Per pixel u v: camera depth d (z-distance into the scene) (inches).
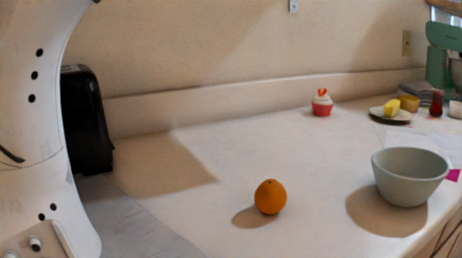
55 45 10.11
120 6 27.37
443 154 24.79
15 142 9.70
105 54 28.01
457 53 65.34
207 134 31.09
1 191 9.77
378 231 15.80
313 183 21.62
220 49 33.48
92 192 19.24
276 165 24.49
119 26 27.89
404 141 28.31
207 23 31.97
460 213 22.83
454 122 34.16
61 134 11.97
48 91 10.63
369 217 17.22
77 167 21.35
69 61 26.52
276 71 37.71
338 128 32.55
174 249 14.46
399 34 48.38
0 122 9.22
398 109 36.26
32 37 8.97
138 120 30.44
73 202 12.48
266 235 16.31
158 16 29.38
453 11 50.31
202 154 26.57
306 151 26.98
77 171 21.42
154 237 15.29
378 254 13.93
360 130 31.88
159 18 29.49
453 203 17.13
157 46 30.20
